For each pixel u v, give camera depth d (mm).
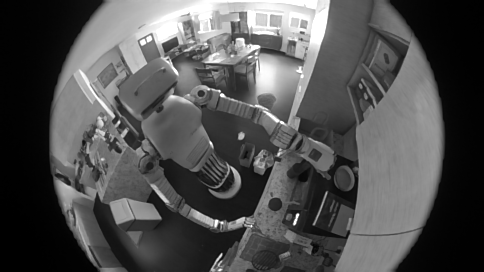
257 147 2007
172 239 1188
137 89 187
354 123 840
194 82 3186
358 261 100
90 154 935
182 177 1743
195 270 936
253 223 589
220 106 533
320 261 451
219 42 4191
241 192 1631
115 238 828
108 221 994
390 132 200
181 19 3814
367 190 247
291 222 521
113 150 955
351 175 492
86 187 1198
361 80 492
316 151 335
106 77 2049
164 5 931
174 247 1117
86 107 791
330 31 415
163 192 426
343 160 594
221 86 2966
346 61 511
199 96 477
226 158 1916
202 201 1555
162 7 997
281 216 704
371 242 110
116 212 661
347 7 203
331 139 690
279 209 723
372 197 209
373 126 304
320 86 780
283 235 629
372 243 104
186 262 999
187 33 4802
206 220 578
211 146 703
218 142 2075
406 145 118
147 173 344
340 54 501
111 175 808
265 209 737
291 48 3900
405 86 107
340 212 420
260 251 561
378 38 204
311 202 492
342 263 149
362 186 282
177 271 863
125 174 1039
